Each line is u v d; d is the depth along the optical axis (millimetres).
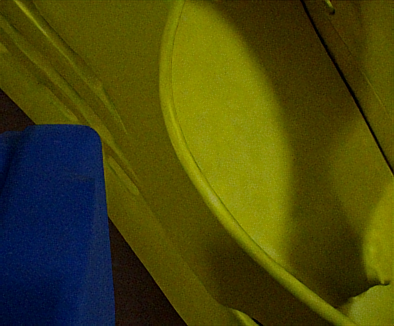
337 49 297
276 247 297
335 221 302
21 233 101
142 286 315
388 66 277
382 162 302
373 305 306
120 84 242
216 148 292
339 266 303
